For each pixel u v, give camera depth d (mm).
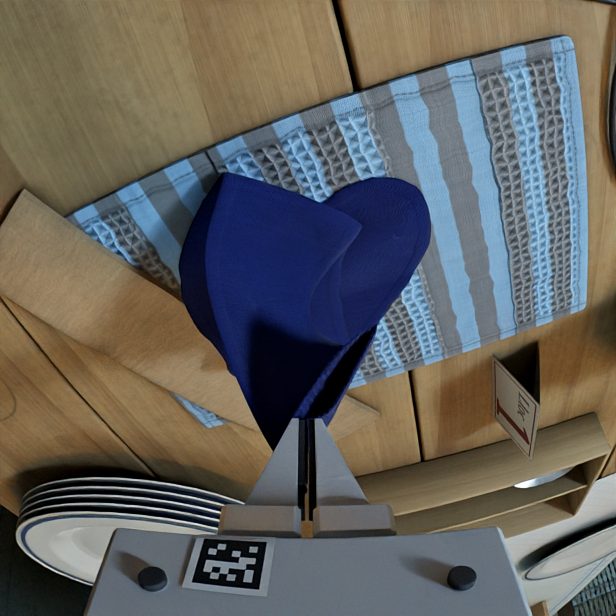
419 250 240
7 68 162
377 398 327
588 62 181
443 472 383
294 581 94
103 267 225
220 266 204
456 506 429
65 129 186
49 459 357
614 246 256
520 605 84
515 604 84
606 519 617
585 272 262
